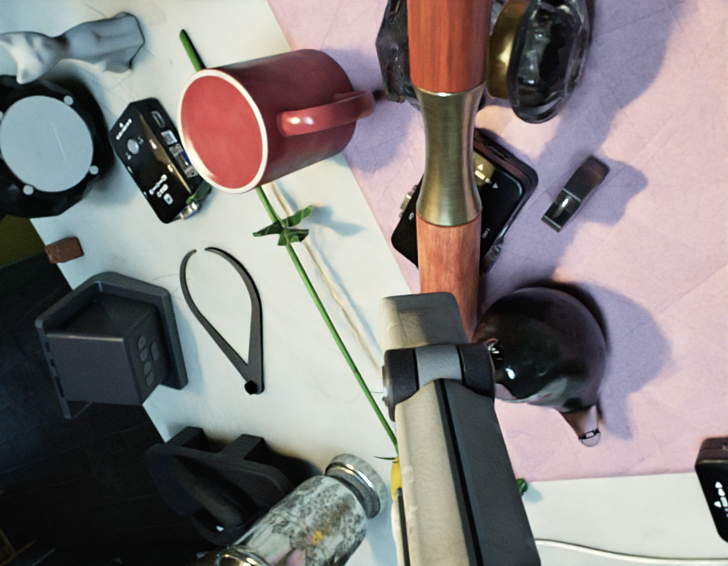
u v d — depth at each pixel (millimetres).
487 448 90
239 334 665
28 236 1434
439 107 320
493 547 75
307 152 446
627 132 377
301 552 538
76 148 619
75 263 794
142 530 3248
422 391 101
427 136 343
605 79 373
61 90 609
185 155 581
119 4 573
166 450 747
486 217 419
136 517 3226
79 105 623
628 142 379
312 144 445
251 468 659
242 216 592
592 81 377
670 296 401
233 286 639
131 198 676
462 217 368
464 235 376
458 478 84
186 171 583
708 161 359
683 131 360
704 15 334
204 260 649
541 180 418
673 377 420
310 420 655
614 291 420
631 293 414
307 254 564
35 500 3987
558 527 526
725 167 356
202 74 413
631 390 441
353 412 613
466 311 423
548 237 431
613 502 486
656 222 388
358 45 454
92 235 747
